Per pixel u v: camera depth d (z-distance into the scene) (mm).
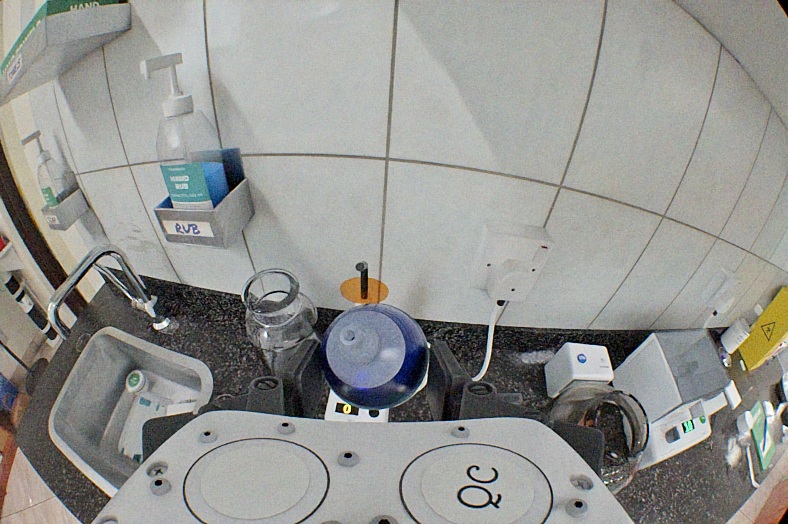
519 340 457
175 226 273
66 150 278
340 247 371
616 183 254
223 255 407
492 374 439
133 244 421
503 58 198
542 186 278
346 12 186
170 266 447
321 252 380
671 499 189
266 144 282
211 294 469
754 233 215
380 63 218
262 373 421
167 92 235
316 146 281
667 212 258
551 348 469
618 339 439
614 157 235
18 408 527
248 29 195
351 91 239
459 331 452
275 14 186
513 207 301
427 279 392
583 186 267
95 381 386
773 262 226
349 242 364
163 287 484
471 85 221
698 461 217
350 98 244
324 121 261
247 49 210
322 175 304
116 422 409
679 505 171
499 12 169
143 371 531
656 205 257
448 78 220
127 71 208
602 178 255
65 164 298
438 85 226
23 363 735
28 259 663
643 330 425
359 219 338
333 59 218
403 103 242
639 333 423
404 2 176
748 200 188
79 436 293
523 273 289
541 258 297
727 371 347
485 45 193
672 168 218
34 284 833
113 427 397
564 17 155
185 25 182
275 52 213
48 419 229
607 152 234
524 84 211
